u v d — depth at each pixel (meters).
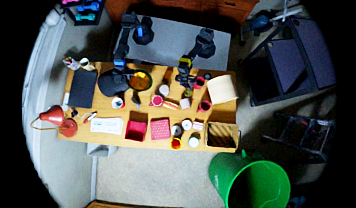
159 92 1.164
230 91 0.989
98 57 1.646
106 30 1.753
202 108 1.159
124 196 1.684
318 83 0.939
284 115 1.774
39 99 0.830
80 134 1.071
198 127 1.104
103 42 1.720
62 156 1.118
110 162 1.743
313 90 0.967
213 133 1.128
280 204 1.093
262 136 1.843
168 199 1.711
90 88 1.111
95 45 1.546
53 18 0.855
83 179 1.436
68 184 1.172
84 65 1.129
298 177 1.841
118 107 1.073
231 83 1.008
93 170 1.646
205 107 1.162
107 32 1.788
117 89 1.051
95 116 1.102
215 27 1.901
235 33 1.975
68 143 1.205
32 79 0.834
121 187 1.700
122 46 0.834
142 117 1.123
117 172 1.728
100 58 1.696
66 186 1.138
